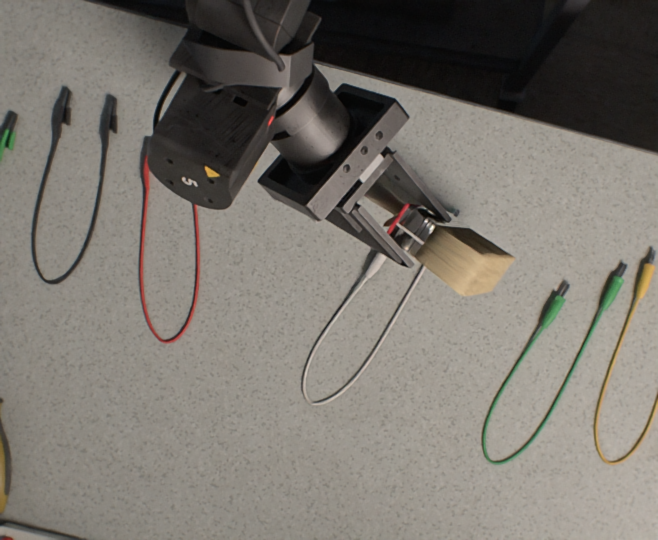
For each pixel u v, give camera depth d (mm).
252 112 612
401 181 737
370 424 847
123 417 848
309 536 842
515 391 848
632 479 844
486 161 859
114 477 845
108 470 846
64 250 856
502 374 849
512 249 855
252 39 573
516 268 854
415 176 712
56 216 858
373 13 1416
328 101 675
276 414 848
